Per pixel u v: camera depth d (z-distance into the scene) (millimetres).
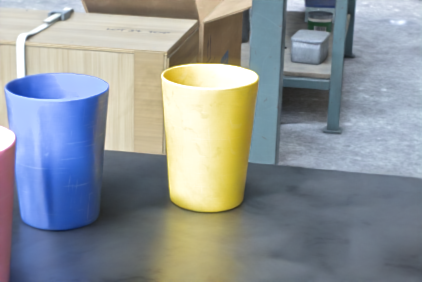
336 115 3278
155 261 646
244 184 742
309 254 663
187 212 727
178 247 668
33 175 673
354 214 733
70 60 1915
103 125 682
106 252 657
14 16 2148
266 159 1529
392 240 690
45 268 631
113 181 784
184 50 2026
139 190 767
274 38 1465
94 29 2043
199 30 2250
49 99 718
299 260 654
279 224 711
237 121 705
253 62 1483
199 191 721
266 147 1523
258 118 1510
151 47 1900
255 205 745
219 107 694
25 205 689
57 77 715
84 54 1906
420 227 713
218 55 2493
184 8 2185
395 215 734
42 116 652
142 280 619
